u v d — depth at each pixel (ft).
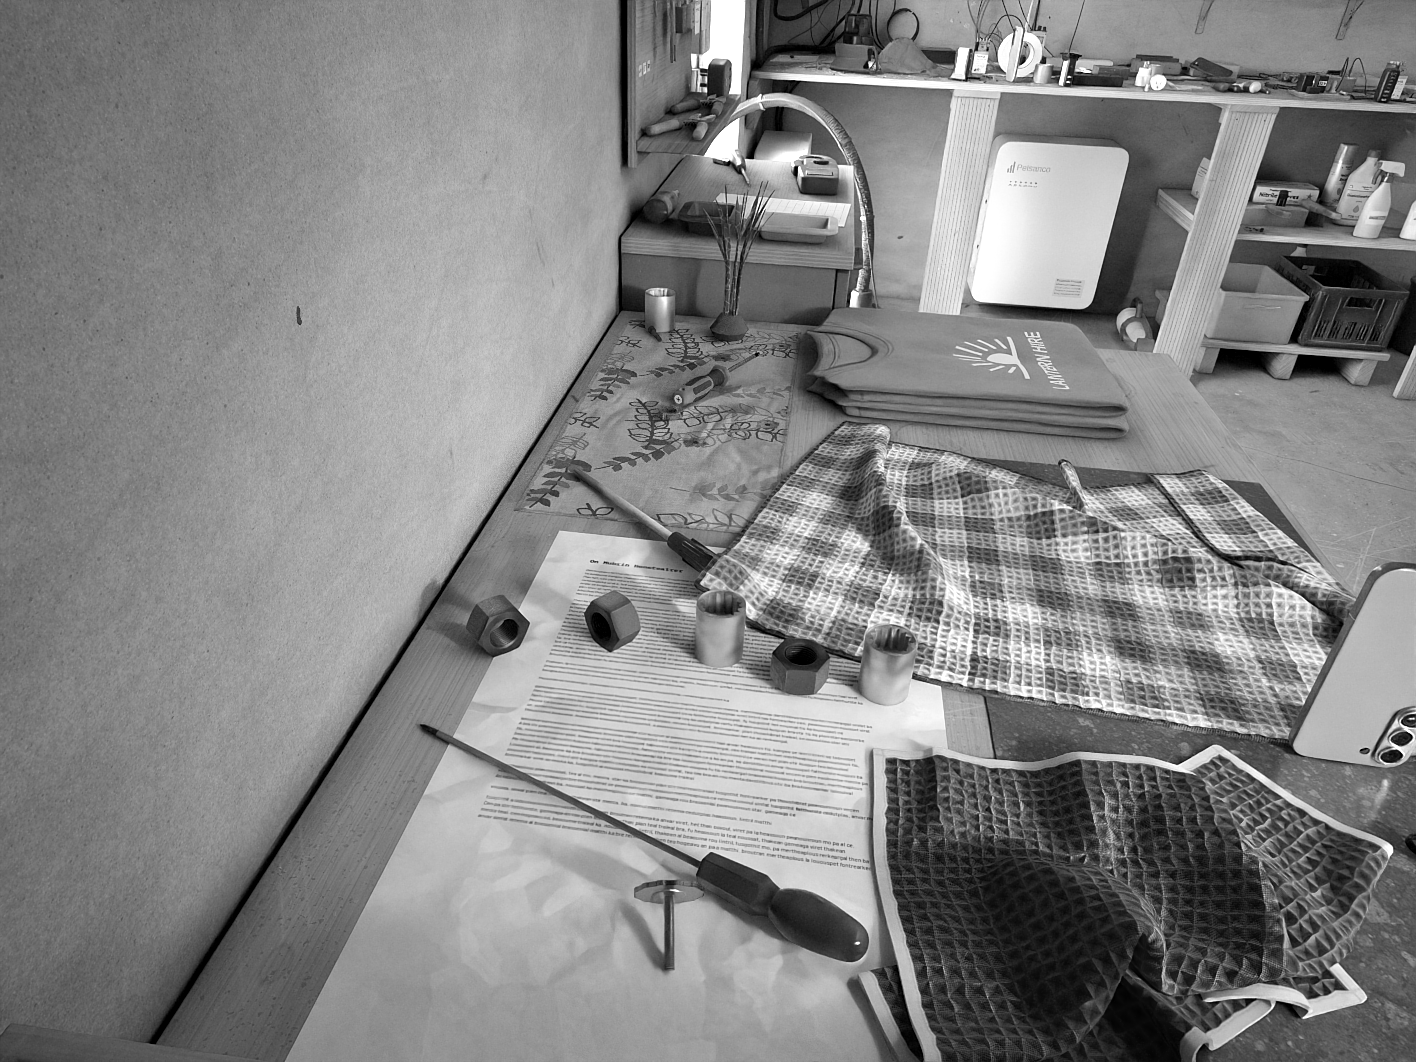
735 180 5.413
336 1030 1.509
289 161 1.651
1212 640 2.443
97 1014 1.386
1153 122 11.799
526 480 3.043
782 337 4.226
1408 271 12.299
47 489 1.192
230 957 1.610
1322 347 11.008
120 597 1.342
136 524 1.357
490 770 1.985
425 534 2.417
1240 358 11.770
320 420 1.845
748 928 1.691
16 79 1.091
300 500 1.800
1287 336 11.006
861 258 5.152
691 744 2.071
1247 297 10.838
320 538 1.890
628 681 2.238
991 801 1.948
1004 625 2.463
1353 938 1.695
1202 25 11.211
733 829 1.878
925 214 12.686
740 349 4.082
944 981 1.592
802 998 1.583
